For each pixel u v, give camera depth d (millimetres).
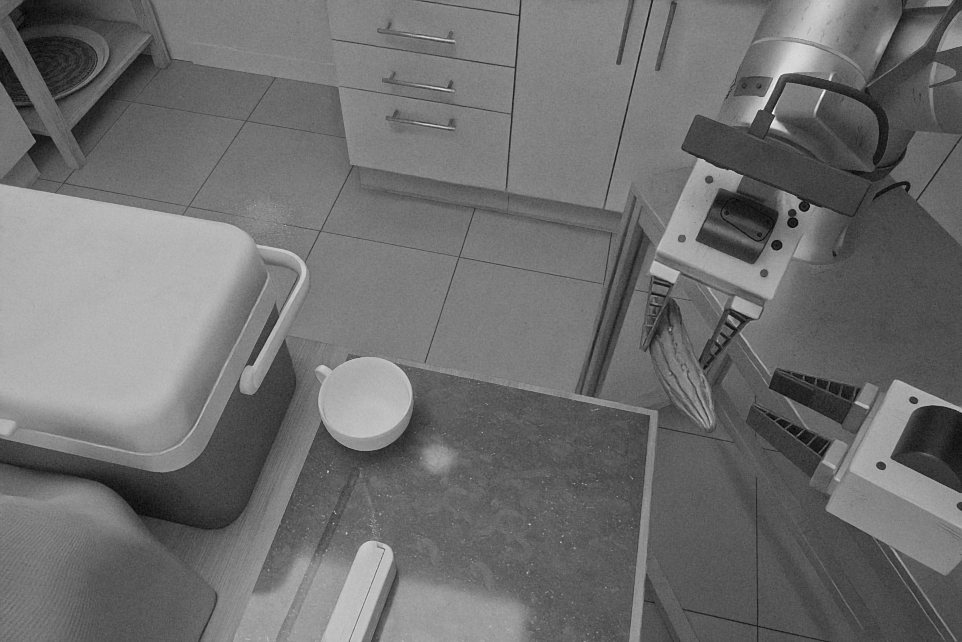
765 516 1708
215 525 727
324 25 2483
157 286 613
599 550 736
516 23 1694
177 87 2639
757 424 535
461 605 698
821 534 1685
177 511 698
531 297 2091
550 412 833
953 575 735
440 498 764
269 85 2663
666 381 540
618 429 822
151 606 605
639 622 697
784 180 473
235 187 2327
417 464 787
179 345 577
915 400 499
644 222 1085
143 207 2258
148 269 624
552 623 691
